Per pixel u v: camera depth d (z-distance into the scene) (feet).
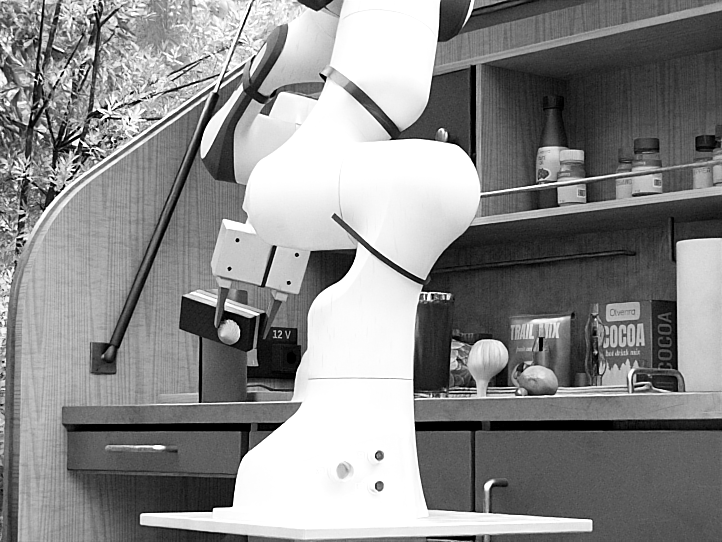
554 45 9.042
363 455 5.908
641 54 9.201
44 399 9.377
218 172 7.813
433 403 7.283
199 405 8.504
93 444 9.235
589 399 6.648
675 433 6.370
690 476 6.307
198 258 10.078
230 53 10.223
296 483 5.807
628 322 8.990
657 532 6.404
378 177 6.005
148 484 9.761
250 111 7.629
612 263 9.516
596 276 9.596
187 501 9.920
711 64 9.105
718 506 6.208
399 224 5.976
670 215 8.882
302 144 6.189
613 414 6.555
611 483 6.580
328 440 5.878
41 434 9.351
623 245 9.466
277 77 7.468
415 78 6.267
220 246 8.248
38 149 37.147
